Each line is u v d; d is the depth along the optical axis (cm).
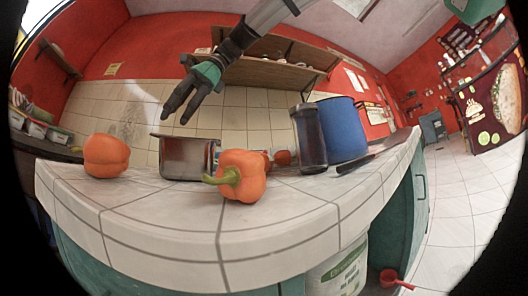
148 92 52.8
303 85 81.7
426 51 123.2
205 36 90.6
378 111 128.0
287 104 81.4
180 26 88.8
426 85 139.5
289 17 140.2
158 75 60.2
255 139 63.6
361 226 6.3
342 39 172.9
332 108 32.1
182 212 6.6
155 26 79.3
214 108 64.2
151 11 84.3
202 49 59.4
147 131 44.1
